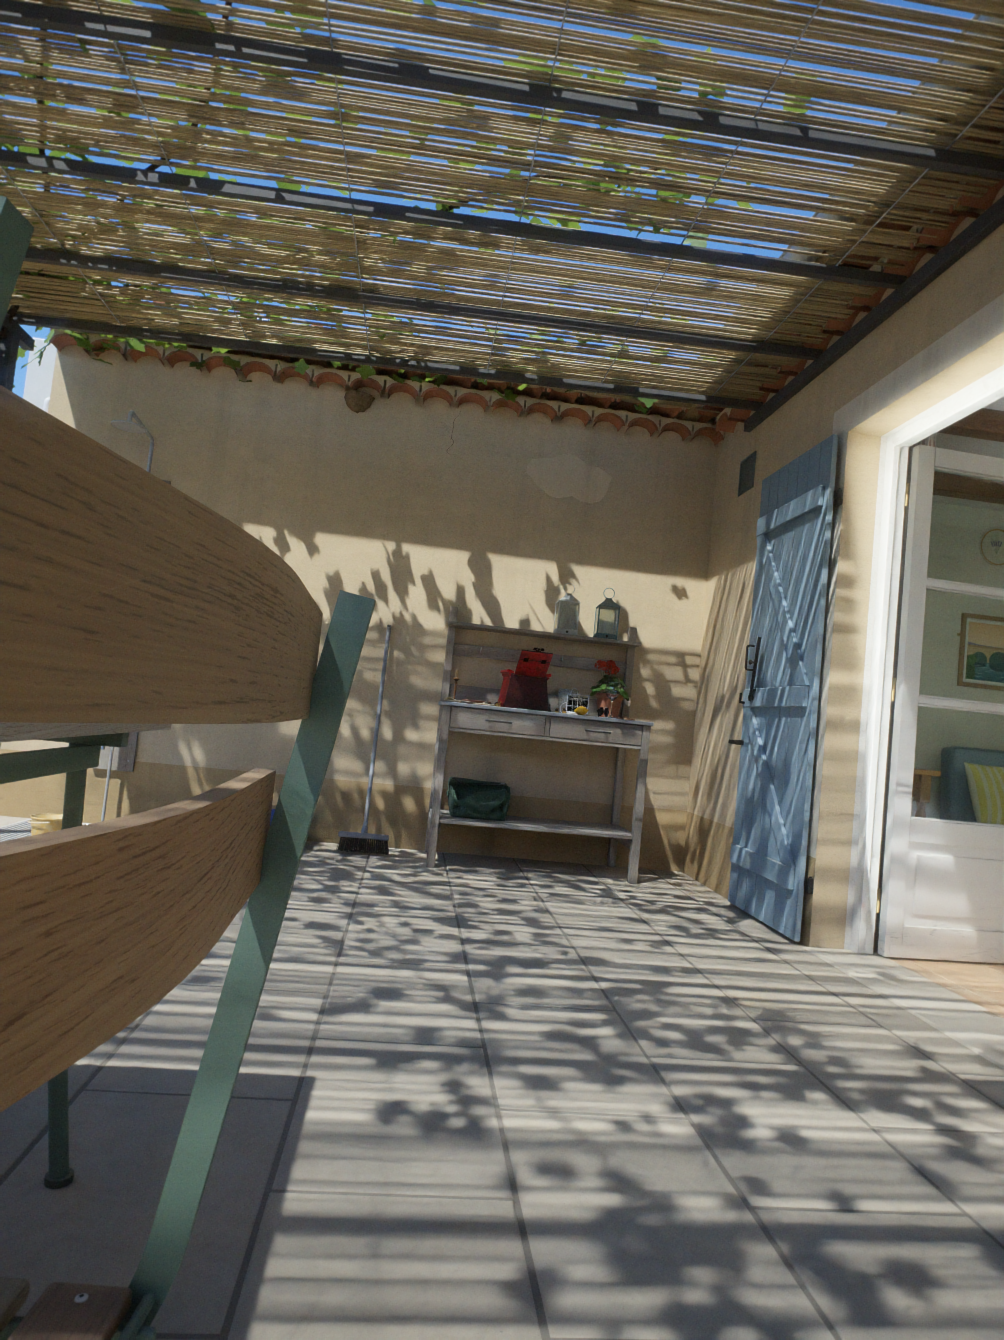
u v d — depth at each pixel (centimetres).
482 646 468.1
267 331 389.7
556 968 263.2
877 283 302.1
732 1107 175.6
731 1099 179.5
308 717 48.3
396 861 419.8
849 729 331.5
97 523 19.0
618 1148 153.6
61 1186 124.7
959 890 325.6
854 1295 118.5
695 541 490.0
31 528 16.8
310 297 353.3
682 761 481.9
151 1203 123.4
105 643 19.8
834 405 352.4
